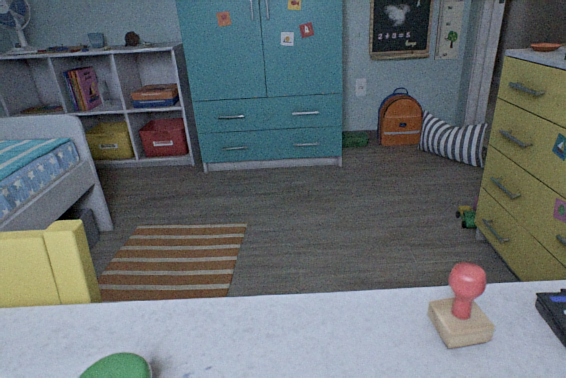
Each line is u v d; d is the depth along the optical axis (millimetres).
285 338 339
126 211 2089
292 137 2383
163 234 1850
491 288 382
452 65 2714
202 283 1510
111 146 2591
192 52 2146
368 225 1842
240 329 350
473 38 2526
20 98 2550
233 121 2330
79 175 1655
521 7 3893
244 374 307
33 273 420
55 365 324
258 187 2279
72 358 330
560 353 310
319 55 2166
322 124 2349
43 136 1683
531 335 328
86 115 2668
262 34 2111
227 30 2098
